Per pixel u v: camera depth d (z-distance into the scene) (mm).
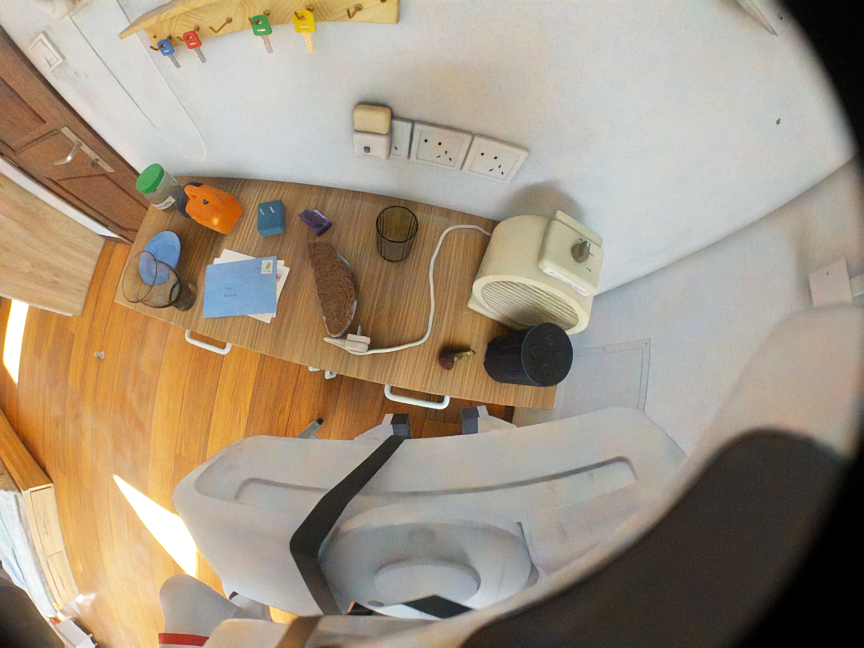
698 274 345
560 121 270
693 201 258
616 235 441
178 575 264
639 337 518
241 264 519
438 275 515
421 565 52
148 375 1239
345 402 1223
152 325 1304
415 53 242
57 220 985
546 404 458
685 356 356
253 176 563
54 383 1196
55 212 953
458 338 489
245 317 500
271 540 54
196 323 498
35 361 1226
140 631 666
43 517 721
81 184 659
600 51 156
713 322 293
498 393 466
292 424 1198
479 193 475
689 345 351
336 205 550
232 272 516
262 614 277
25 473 785
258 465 104
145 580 879
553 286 297
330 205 551
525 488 72
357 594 60
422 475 89
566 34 158
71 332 1290
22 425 1073
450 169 434
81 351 1260
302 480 93
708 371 285
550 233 298
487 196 476
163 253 529
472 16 179
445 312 500
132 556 927
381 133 345
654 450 58
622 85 178
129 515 1017
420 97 306
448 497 78
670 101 154
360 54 255
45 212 874
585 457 73
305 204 552
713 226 268
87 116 325
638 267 510
